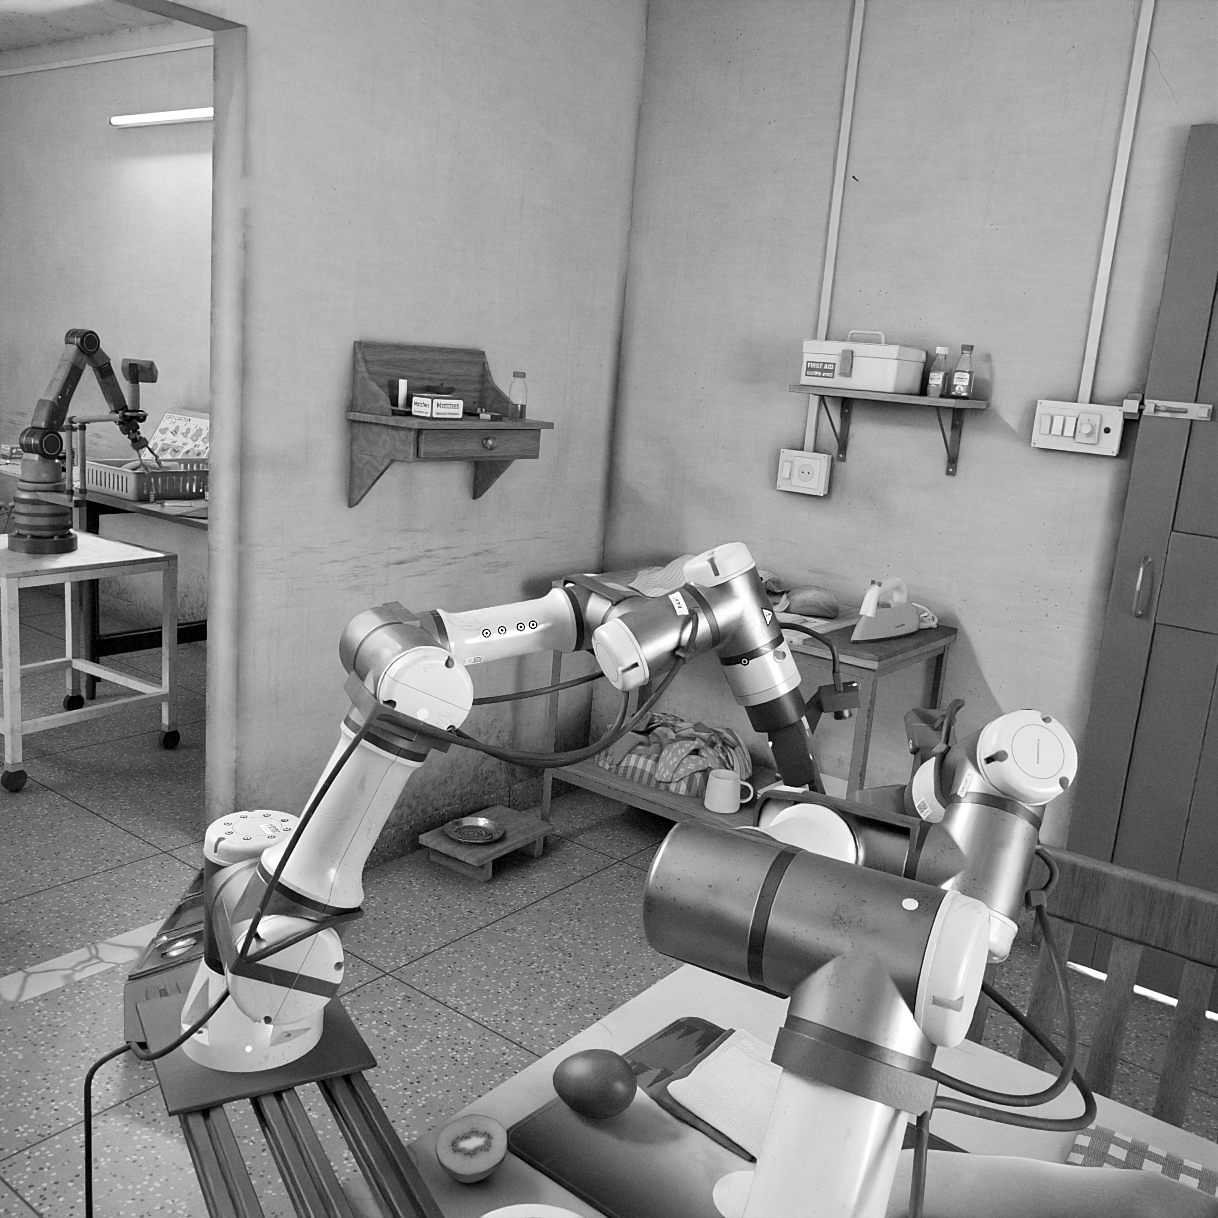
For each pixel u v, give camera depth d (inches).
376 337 114.13
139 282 206.34
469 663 41.85
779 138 129.05
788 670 41.32
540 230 129.72
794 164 128.33
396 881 124.61
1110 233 109.33
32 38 212.98
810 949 22.90
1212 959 53.50
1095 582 114.23
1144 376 109.42
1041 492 116.38
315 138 104.29
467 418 117.18
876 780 130.96
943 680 124.00
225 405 104.76
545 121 127.10
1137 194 108.03
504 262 126.17
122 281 209.48
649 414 143.82
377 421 110.22
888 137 121.64
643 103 139.17
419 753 37.19
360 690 37.11
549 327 133.96
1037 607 117.92
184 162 194.47
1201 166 102.99
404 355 116.74
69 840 127.82
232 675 108.88
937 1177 31.09
